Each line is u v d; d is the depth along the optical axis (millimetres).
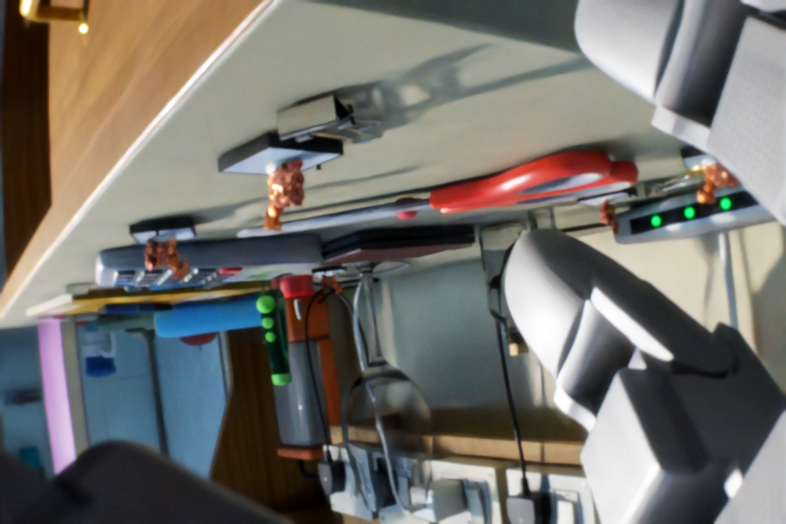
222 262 426
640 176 402
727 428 92
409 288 1040
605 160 300
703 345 111
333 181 305
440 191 344
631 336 114
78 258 418
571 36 179
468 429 948
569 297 127
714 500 92
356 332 682
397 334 1071
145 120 200
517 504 629
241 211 344
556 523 620
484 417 921
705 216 463
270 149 215
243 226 390
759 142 76
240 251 433
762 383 104
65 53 392
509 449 715
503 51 174
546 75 197
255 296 828
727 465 87
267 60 159
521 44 171
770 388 103
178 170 246
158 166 236
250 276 501
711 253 644
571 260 134
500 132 258
